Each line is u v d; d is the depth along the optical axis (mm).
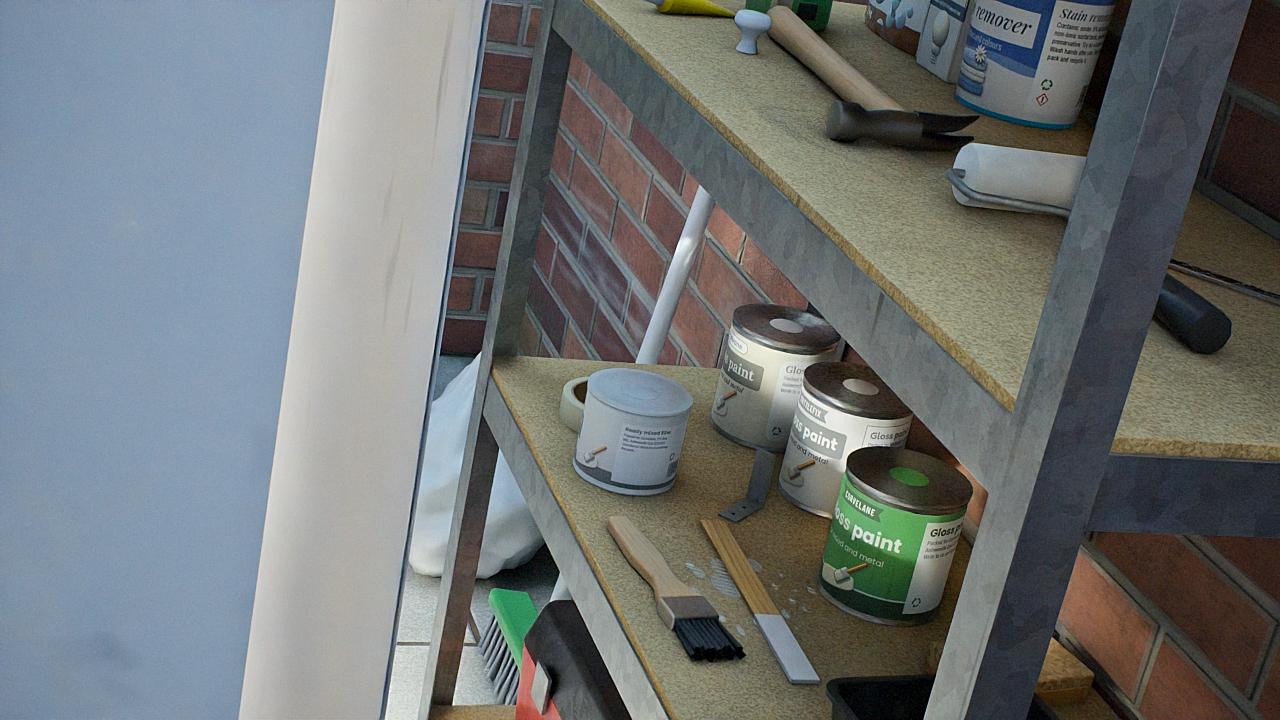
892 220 1168
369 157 323
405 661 2298
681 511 1617
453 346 3179
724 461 1727
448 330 3165
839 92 1419
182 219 279
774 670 1404
